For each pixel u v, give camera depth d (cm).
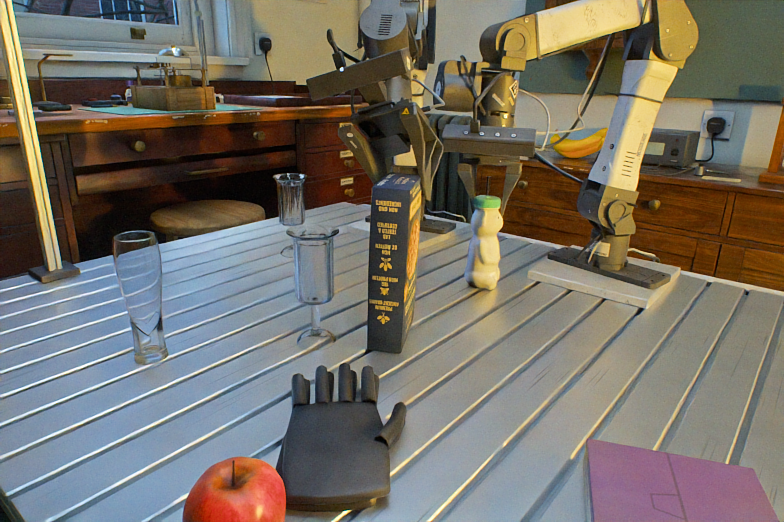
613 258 90.6
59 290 85.2
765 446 51.6
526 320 78.3
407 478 46.7
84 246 183.9
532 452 50.3
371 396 54.0
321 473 44.3
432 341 70.9
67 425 52.9
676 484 42.3
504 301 84.4
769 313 81.3
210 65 207.8
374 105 66.2
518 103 219.5
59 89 169.1
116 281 89.3
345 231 119.9
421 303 82.7
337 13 252.2
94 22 187.2
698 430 53.8
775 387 61.6
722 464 44.6
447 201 238.0
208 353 66.9
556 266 95.2
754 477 43.2
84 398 57.3
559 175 171.2
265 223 125.2
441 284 90.5
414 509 43.4
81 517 42.1
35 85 164.0
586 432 53.2
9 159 118.4
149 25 201.3
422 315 78.6
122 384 60.0
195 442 51.0
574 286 88.3
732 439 52.6
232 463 37.0
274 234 116.8
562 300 84.7
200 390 59.1
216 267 96.4
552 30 76.6
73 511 43.1
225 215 155.9
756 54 164.0
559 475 47.9
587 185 91.0
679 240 152.7
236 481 37.2
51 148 124.2
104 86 178.8
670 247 154.7
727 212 143.5
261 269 95.9
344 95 206.5
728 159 176.7
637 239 160.2
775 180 142.4
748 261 142.9
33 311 77.7
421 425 53.9
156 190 198.9
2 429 52.2
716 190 144.0
